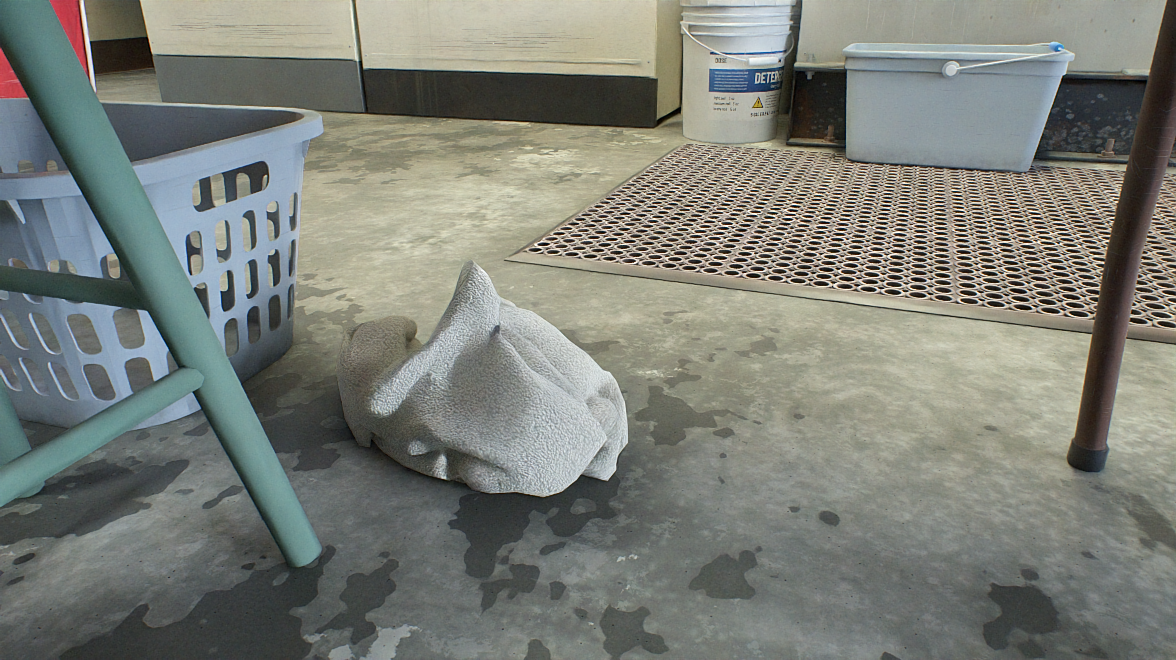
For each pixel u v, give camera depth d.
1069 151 1.957
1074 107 1.918
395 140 2.248
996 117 1.711
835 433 0.768
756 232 1.364
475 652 0.520
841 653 0.517
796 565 0.595
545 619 0.547
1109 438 0.755
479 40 2.466
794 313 1.048
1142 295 1.067
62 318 0.702
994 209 1.475
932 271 1.167
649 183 1.708
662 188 1.645
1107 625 0.537
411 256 1.283
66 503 0.675
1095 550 0.608
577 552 0.611
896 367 0.898
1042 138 1.967
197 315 0.500
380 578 0.586
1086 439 0.697
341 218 1.497
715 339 0.974
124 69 4.143
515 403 0.670
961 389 0.849
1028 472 0.705
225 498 0.680
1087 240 1.295
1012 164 1.739
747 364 0.909
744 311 1.056
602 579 0.583
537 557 0.606
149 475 0.713
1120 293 0.642
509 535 0.631
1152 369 0.888
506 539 0.626
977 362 0.908
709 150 2.020
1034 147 1.717
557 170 1.866
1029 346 0.947
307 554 0.594
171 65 2.930
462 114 2.586
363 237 1.383
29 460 0.410
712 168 1.837
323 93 2.743
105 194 0.450
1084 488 0.682
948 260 1.205
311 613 0.554
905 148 1.807
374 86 2.662
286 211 0.873
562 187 1.709
